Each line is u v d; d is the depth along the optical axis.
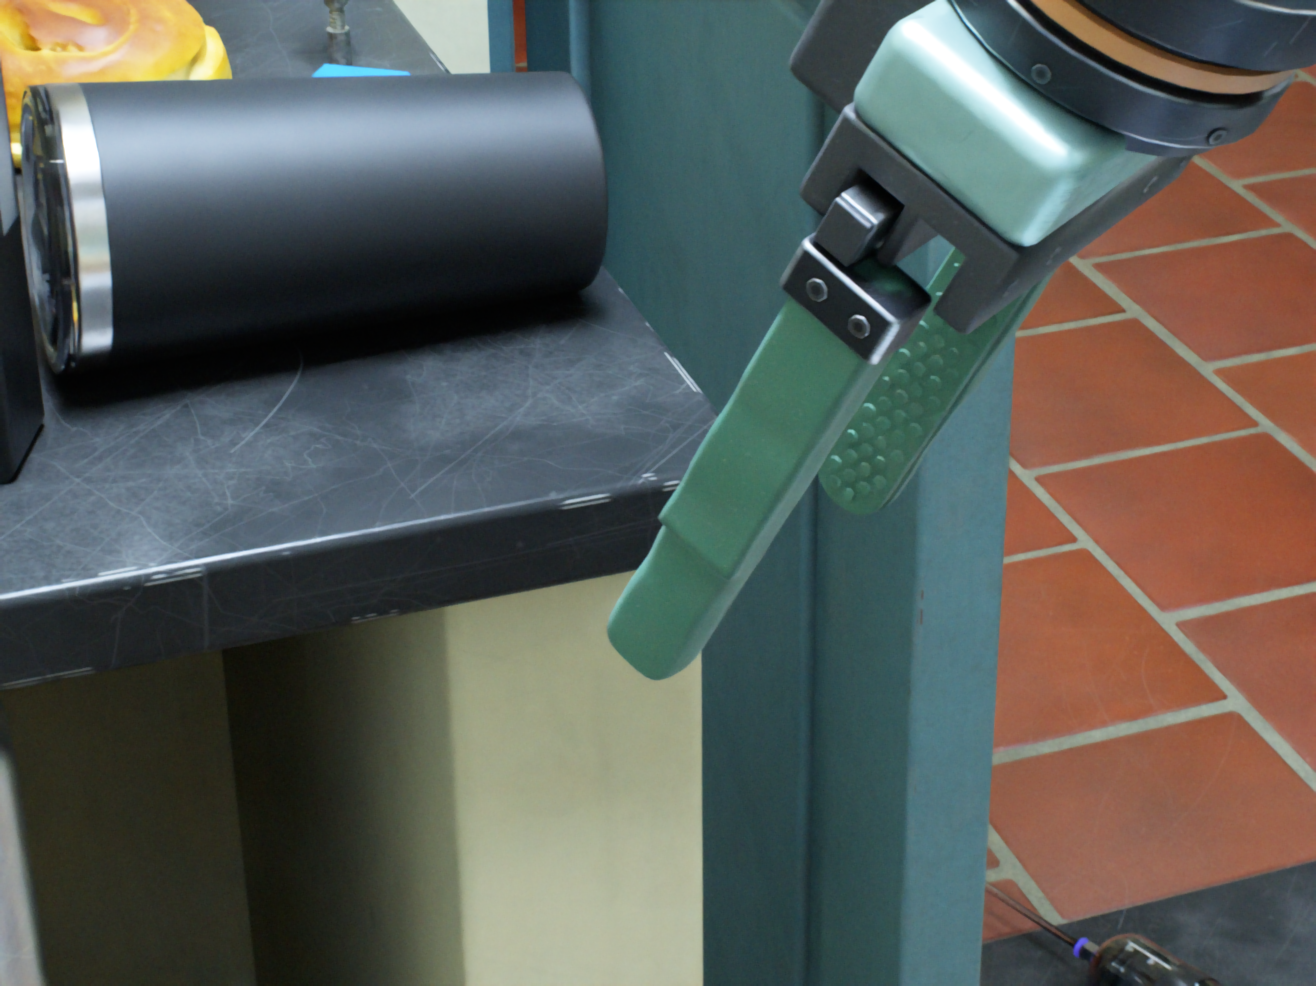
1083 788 2.059
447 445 0.772
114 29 0.958
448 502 0.743
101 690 1.304
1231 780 2.065
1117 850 1.989
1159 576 2.333
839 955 1.097
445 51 1.222
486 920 0.825
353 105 0.806
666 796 0.828
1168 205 3.049
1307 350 2.723
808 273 0.448
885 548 0.973
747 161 1.070
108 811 1.334
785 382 0.461
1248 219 3.012
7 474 0.753
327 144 0.795
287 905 1.223
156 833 1.349
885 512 0.968
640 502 0.754
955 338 0.535
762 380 0.464
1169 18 0.409
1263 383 2.656
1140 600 2.303
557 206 0.819
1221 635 2.249
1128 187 0.465
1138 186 0.472
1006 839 2.004
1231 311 2.802
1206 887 1.951
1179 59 0.419
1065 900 1.938
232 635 0.729
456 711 0.790
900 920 1.019
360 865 0.999
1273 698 2.164
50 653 0.712
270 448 0.772
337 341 0.833
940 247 0.892
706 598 0.497
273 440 0.776
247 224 0.783
